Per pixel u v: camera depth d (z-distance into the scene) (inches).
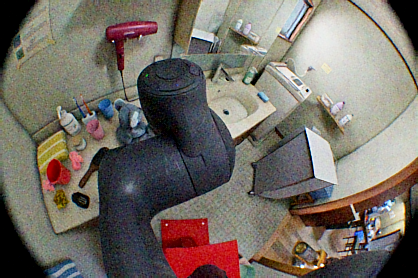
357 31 20.02
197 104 4.87
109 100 20.29
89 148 17.32
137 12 12.52
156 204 4.52
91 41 11.11
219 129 5.99
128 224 2.61
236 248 18.15
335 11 23.03
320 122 56.54
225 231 42.34
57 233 6.20
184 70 4.79
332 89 44.91
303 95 42.30
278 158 45.51
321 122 56.04
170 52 23.71
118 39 12.35
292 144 40.58
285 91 46.73
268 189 43.43
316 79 49.88
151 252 2.30
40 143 11.60
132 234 2.37
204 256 16.08
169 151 4.97
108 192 3.41
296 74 57.51
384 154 19.22
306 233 48.28
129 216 2.94
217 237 40.20
